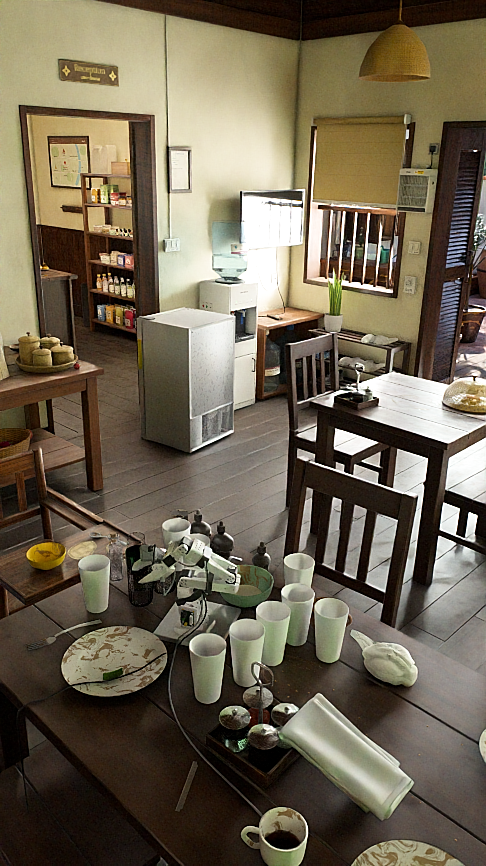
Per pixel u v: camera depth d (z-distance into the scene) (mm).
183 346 4369
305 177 5647
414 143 4925
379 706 1508
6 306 4222
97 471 4063
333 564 3399
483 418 3217
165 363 4507
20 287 4254
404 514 2029
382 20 4835
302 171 5653
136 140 4729
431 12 4589
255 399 5689
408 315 5305
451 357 5743
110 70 4288
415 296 5223
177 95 4695
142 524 3732
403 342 5324
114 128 7148
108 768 1343
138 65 4424
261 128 5323
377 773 1262
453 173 4933
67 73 4097
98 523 2255
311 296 5912
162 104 4630
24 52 3893
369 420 3181
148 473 4335
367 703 1516
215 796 1289
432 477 3056
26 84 3949
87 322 7955
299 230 5699
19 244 4175
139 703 1503
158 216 4853
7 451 3857
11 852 1491
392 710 1498
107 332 7771
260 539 3609
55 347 3840
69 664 1582
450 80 4640
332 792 1302
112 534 1889
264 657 1612
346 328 5741
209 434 4733
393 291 5332
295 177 5716
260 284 5789
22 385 3546
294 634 1669
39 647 1665
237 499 4026
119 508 3899
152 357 4562
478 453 4733
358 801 1255
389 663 1562
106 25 4198
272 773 1305
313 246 5837
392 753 1390
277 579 1941
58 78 4073
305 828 1161
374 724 1460
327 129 5378
